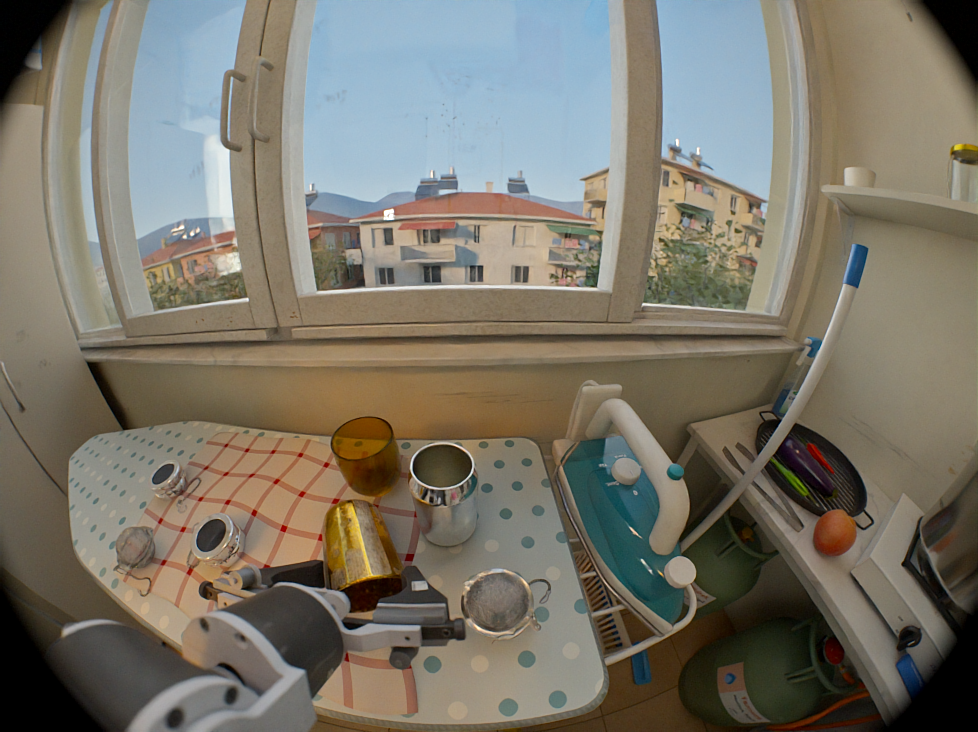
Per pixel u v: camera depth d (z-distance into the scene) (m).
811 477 0.283
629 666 0.445
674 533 0.161
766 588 0.407
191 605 0.093
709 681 0.246
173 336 0.323
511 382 0.439
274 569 0.118
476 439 0.394
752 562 0.385
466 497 0.201
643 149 0.290
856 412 0.300
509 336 0.430
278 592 0.070
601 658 0.126
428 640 0.088
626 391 0.476
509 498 0.297
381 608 0.099
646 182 0.312
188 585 0.109
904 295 0.175
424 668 0.121
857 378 0.306
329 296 0.345
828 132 0.240
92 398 0.261
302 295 0.342
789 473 0.316
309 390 0.412
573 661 0.127
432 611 0.100
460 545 0.237
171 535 0.144
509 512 0.278
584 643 0.140
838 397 0.357
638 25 0.196
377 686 0.098
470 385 0.435
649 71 0.233
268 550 0.186
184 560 0.129
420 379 0.421
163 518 0.156
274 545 0.194
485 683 0.113
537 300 0.380
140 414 0.398
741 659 0.221
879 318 0.245
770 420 0.460
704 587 0.422
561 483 0.315
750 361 0.492
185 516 0.175
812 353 0.413
